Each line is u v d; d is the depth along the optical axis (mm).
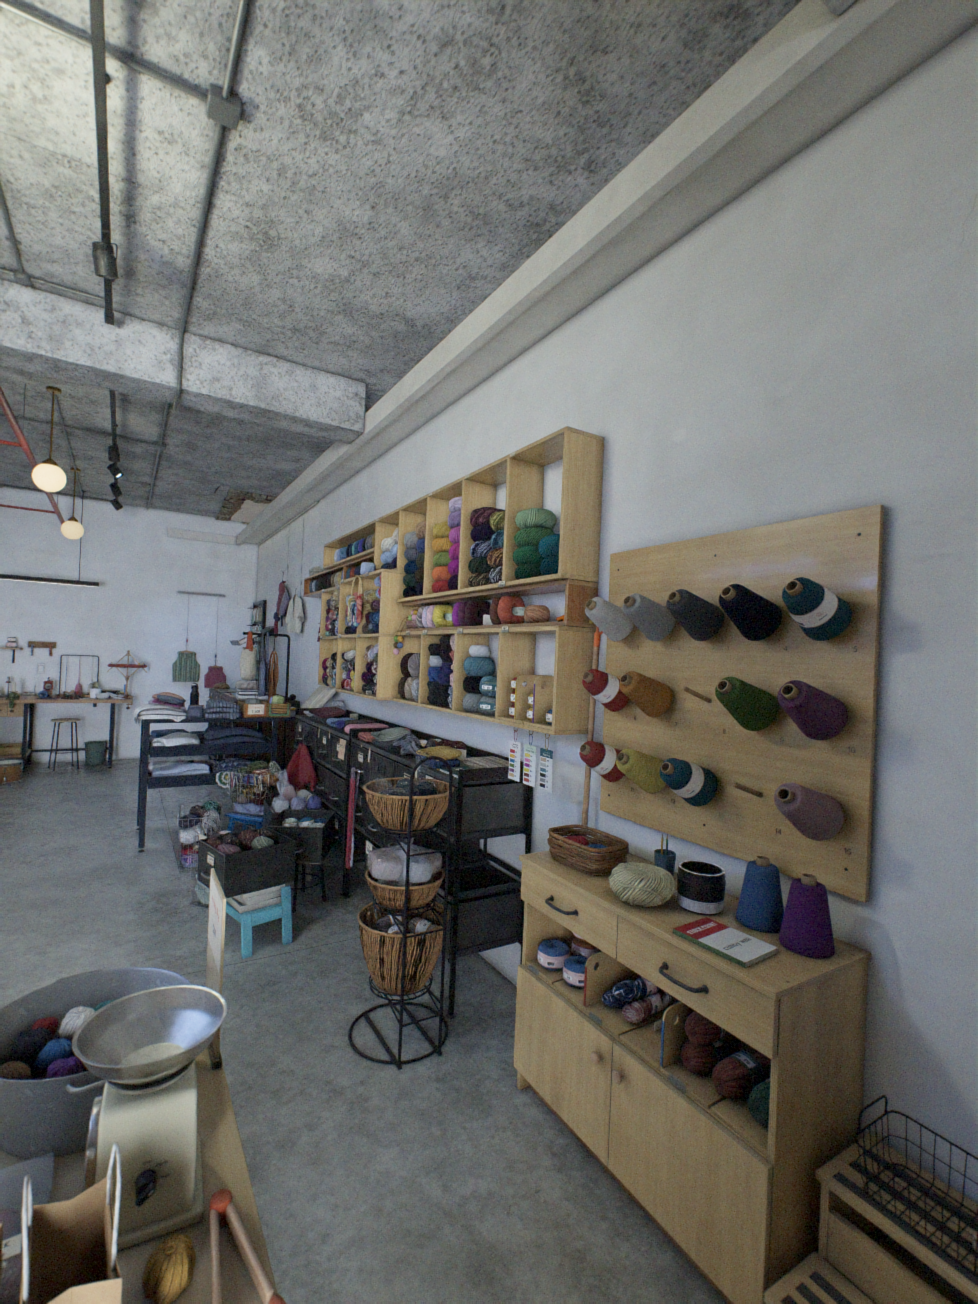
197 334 3588
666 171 1839
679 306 2177
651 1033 1793
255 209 2547
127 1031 932
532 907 2204
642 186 1925
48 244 2829
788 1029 1371
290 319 3382
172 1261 754
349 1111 2051
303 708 5124
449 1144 1930
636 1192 1667
